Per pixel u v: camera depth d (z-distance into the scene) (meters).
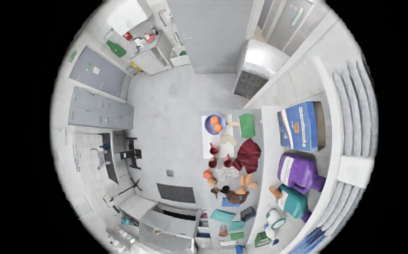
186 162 1.765
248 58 0.875
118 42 0.802
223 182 0.847
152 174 1.769
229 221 0.750
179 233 0.801
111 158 0.984
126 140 1.877
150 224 0.808
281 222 0.245
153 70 1.793
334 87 0.054
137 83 2.007
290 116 0.321
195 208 1.654
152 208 1.327
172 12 0.450
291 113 0.312
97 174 0.708
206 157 0.877
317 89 0.228
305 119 0.234
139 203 1.346
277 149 0.413
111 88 1.352
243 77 1.143
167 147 1.808
